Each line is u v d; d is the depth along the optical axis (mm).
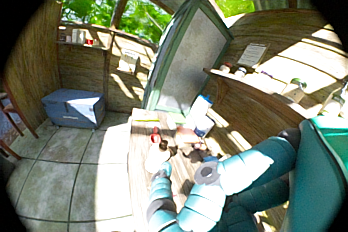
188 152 451
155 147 230
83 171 535
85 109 719
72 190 344
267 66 290
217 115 626
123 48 871
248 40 351
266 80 226
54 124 533
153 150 222
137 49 968
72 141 646
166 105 727
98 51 717
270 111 308
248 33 329
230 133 518
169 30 523
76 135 732
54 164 346
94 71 876
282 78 230
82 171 528
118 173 755
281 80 237
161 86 575
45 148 337
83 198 367
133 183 213
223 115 580
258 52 299
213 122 521
